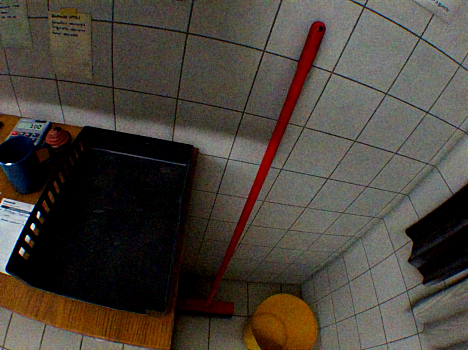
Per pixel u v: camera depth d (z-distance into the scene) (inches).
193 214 33.74
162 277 15.51
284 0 15.10
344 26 16.19
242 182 28.91
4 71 17.33
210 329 44.27
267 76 19.53
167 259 16.48
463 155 22.82
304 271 49.40
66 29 15.61
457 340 16.45
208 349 41.49
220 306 44.15
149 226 17.78
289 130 23.50
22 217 14.88
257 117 22.48
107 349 36.09
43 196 14.41
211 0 15.15
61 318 11.74
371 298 32.99
